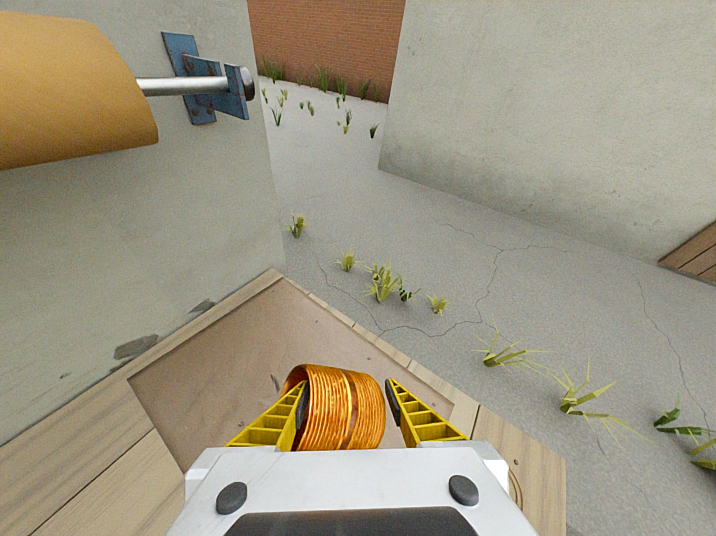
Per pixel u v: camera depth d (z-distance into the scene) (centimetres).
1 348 30.1
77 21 18.3
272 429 9.2
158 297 43.9
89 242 32.3
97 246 33.2
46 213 27.9
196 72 30.9
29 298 30.0
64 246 30.5
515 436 41.1
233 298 56.5
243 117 30.4
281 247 66.5
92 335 37.9
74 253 31.6
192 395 40.8
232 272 55.9
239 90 28.4
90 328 37.2
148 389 40.8
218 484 5.3
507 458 38.7
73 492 31.3
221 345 47.7
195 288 49.6
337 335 51.9
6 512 29.6
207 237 46.4
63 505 30.6
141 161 32.8
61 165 27.1
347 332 52.7
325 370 13.4
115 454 34.4
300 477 5.5
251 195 50.3
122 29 26.2
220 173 42.6
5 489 31.0
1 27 15.4
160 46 29.2
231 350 47.2
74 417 37.1
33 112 16.6
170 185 37.1
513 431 41.6
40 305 31.2
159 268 41.6
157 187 35.8
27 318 30.8
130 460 34.1
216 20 32.4
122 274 37.3
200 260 47.5
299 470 5.7
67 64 17.2
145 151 32.7
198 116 35.3
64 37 17.2
